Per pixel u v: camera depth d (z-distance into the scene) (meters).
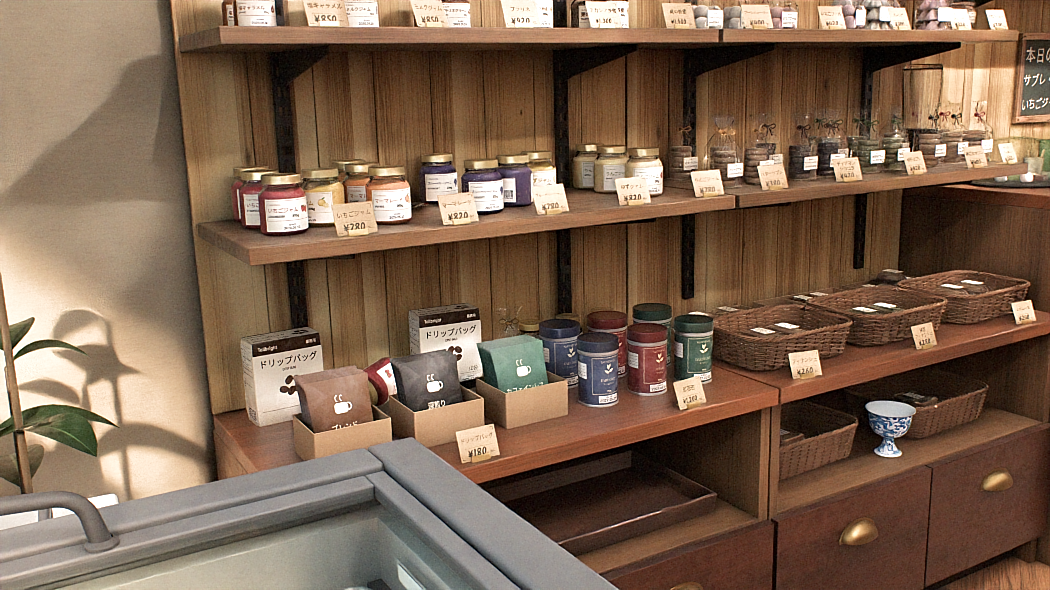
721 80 2.049
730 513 1.740
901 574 1.936
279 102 1.563
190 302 1.579
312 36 1.305
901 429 1.944
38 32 1.401
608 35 1.550
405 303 1.755
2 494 1.482
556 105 1.837
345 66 1.621
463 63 1.732
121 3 1.451
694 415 1.565
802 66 2.164
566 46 1.651
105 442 1.548
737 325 1.927
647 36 1.590
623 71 1.915
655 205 1.597
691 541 1.640
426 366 1.485
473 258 1.812
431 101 1.714
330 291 1.676
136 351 1.548
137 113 1.488
